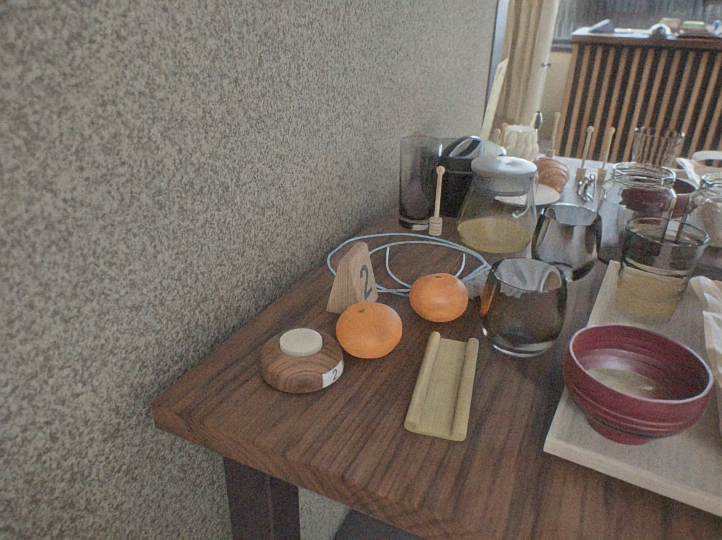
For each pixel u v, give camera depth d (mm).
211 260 601
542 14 3614
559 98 4284
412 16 974
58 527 484
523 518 411
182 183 535
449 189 903
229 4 542
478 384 551
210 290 611
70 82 406
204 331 617
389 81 941
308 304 682
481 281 718
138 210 491
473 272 724
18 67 369
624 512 418
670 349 498
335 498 456
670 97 2592
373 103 901
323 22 708
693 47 2451
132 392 533
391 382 550
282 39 635
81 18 403
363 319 567
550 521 410
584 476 449
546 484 440
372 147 935
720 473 447
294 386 527
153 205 506
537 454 469
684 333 631
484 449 473
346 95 808
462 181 891
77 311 454
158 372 561
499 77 1168
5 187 378
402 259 802
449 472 449
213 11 524
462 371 562
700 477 443
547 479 445
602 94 2693
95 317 473
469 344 594
